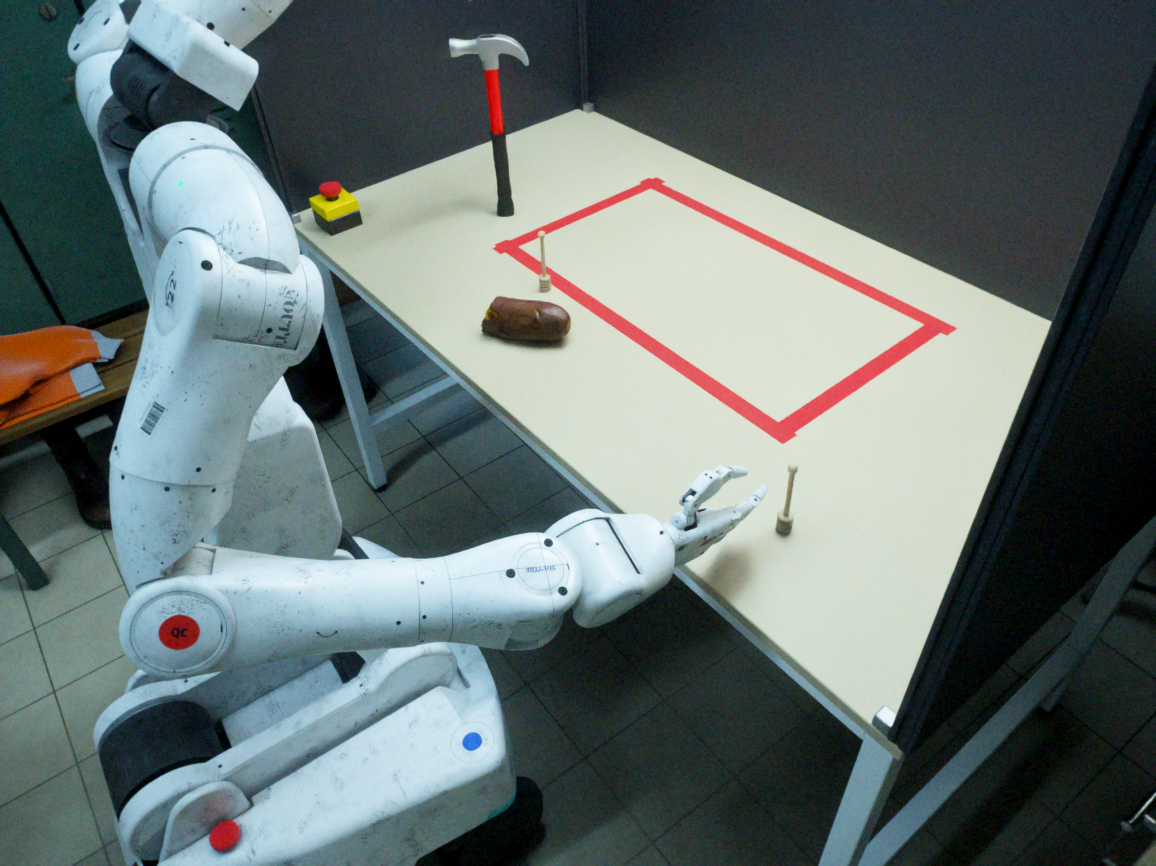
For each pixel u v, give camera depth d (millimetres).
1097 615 1479
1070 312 515
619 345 1361
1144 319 556
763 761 1652
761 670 1794
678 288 1469
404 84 1732
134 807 1175
